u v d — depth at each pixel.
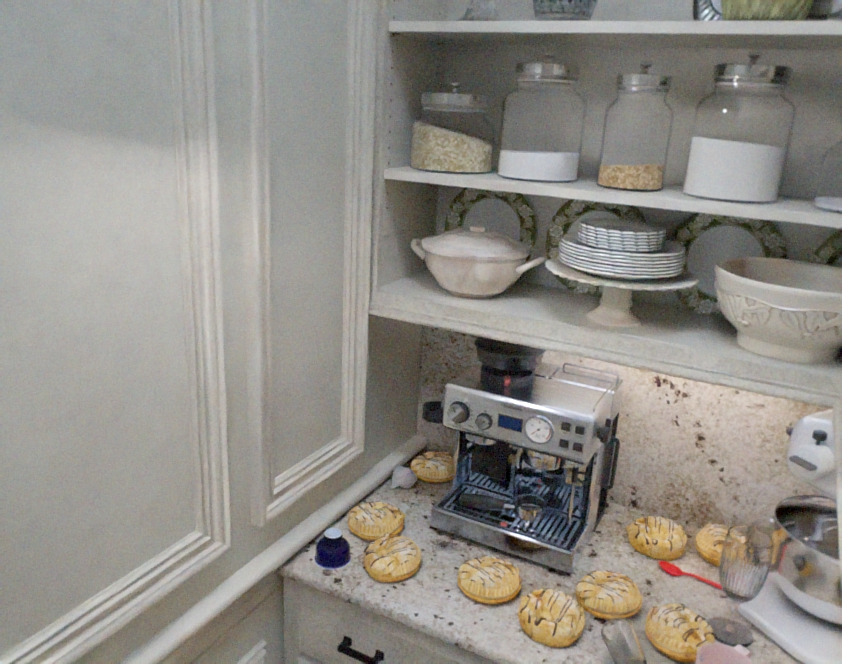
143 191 1.028
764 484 1.606
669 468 1.699
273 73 1.220
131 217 1.018
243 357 1.294
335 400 1.602
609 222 1.488
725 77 1.241
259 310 1.264
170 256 1.096
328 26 1.327
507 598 1.392
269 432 1.382
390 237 1.637
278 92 1.241
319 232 1.426
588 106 1.581
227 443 1.254
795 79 1.388
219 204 1.126
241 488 1.362
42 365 0.939
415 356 1.920
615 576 1.425
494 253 1.494
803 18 1.207
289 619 1.570
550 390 1.520
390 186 1.594
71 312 0.962
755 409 1.574
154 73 1.006
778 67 1.207
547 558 1.495
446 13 1.668
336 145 1.420
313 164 1.367
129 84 0.973
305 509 1.578
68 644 1.047
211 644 1.362
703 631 1.290
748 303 1.256
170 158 1.060
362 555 1.532
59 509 1.006
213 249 1.140
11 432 0.918
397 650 1.413
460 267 1.512
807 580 1.296
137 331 1.068
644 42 1.393
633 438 1.722
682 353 1.320
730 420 1.605
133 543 1.143
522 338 1.452
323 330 1.505
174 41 1.016
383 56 1.445
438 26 1.399
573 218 1.651
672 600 1.442
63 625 1.037
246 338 1.290
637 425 1.709
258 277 1.245
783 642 1.311
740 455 1.614
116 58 0.948
